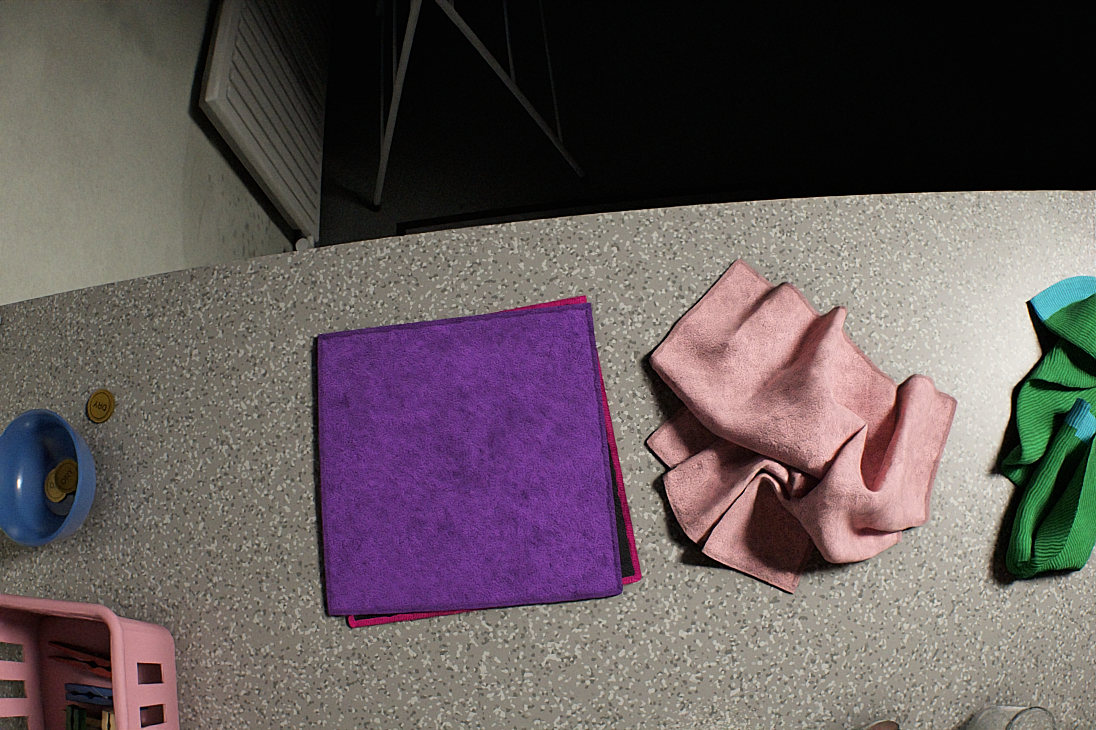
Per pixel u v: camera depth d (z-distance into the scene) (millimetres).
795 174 1531
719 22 1657
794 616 443
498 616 456
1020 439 446
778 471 441
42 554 482
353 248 531
